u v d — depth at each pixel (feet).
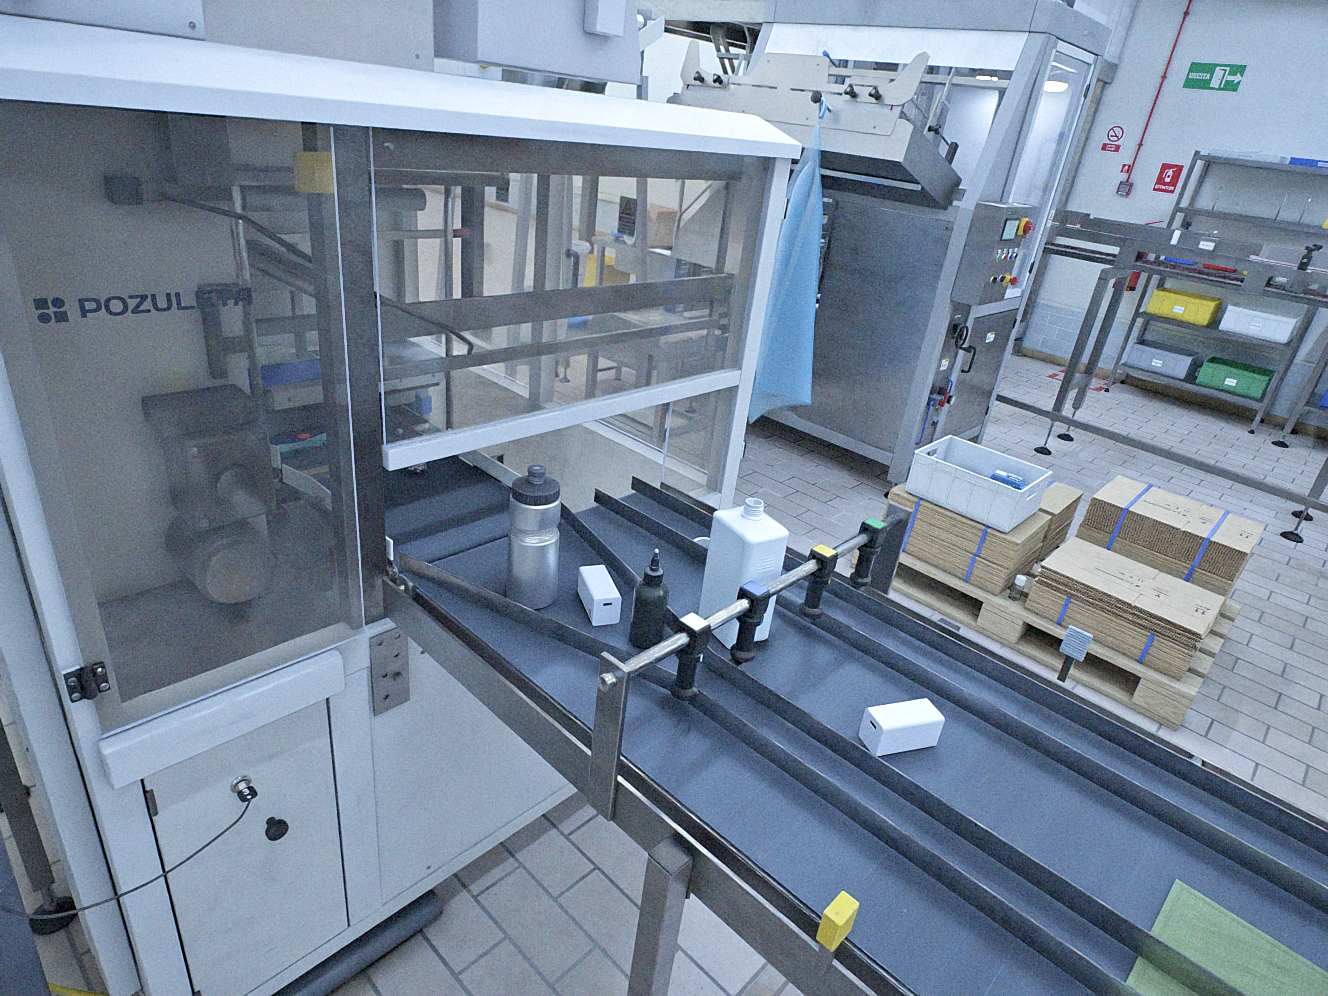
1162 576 8.873
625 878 5.863
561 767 3.146
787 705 3.176
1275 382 17.571
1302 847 2.917
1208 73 18.182
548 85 11.497
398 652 4.149
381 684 4.133
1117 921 2.443
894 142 9.350
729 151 4.461
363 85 3.054
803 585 4.209
